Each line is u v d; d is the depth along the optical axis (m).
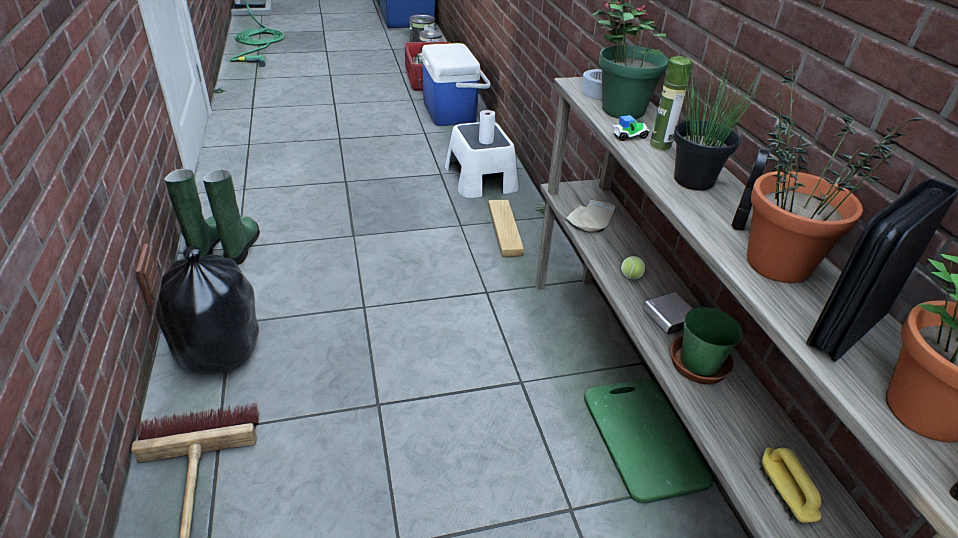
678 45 1.688
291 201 2.785
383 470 1.719
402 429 1.832
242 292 1.907
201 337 1.800
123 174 1.915
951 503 0.808
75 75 1.624
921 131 1.023
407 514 1.618
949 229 0.994
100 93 1.801
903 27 1.034
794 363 1.030
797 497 1.196
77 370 1.442
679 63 1.446
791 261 1.123
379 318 2.206
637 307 1.675
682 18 1.657
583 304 2.322
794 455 1.217
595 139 2.274
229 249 2.350
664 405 1.916
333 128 3.387
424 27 4.376
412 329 2.170
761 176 1.164
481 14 3.625
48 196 1.391
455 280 2.396
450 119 3.463
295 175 2.967
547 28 2.623
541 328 2.206
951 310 0.902
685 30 1.648
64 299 1.421
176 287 1.806
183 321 1.782
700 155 1.360
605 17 2.091
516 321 2.229
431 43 4.084
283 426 1.819
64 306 1.417
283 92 3.741
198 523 1.570
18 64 1.322
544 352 2.112
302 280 2.350
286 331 2.132
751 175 1.230
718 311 1.486
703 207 1.370
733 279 1.169
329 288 2.322
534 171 2.994
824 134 1.223
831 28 1.178
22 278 1.239
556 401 1.945
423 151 3.229
